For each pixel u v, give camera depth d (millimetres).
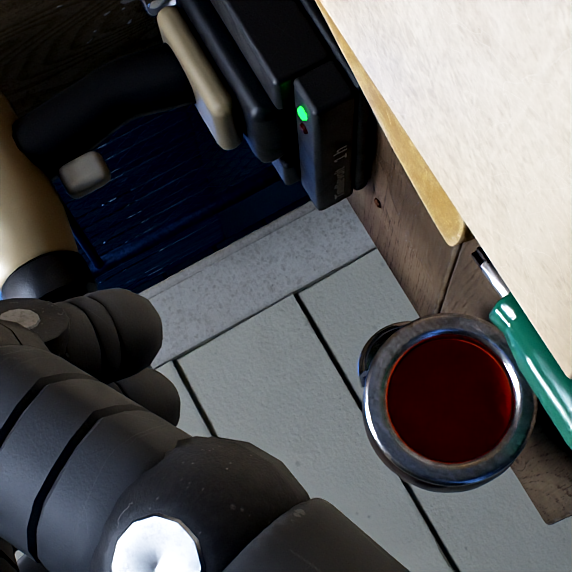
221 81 651
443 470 552
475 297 628
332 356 1177
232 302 1189
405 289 799
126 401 155
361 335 1181
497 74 261
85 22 1090
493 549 1107
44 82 1145
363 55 358
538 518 1111
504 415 625
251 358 1177
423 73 311
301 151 677
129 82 665
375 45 340
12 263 625
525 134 263
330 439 1146
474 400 641
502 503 1119
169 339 1180
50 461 143
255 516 135
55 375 152
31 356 155
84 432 145
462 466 552
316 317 1191
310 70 599
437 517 1121
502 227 314
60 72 1144
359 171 702
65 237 642
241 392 1168
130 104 670
